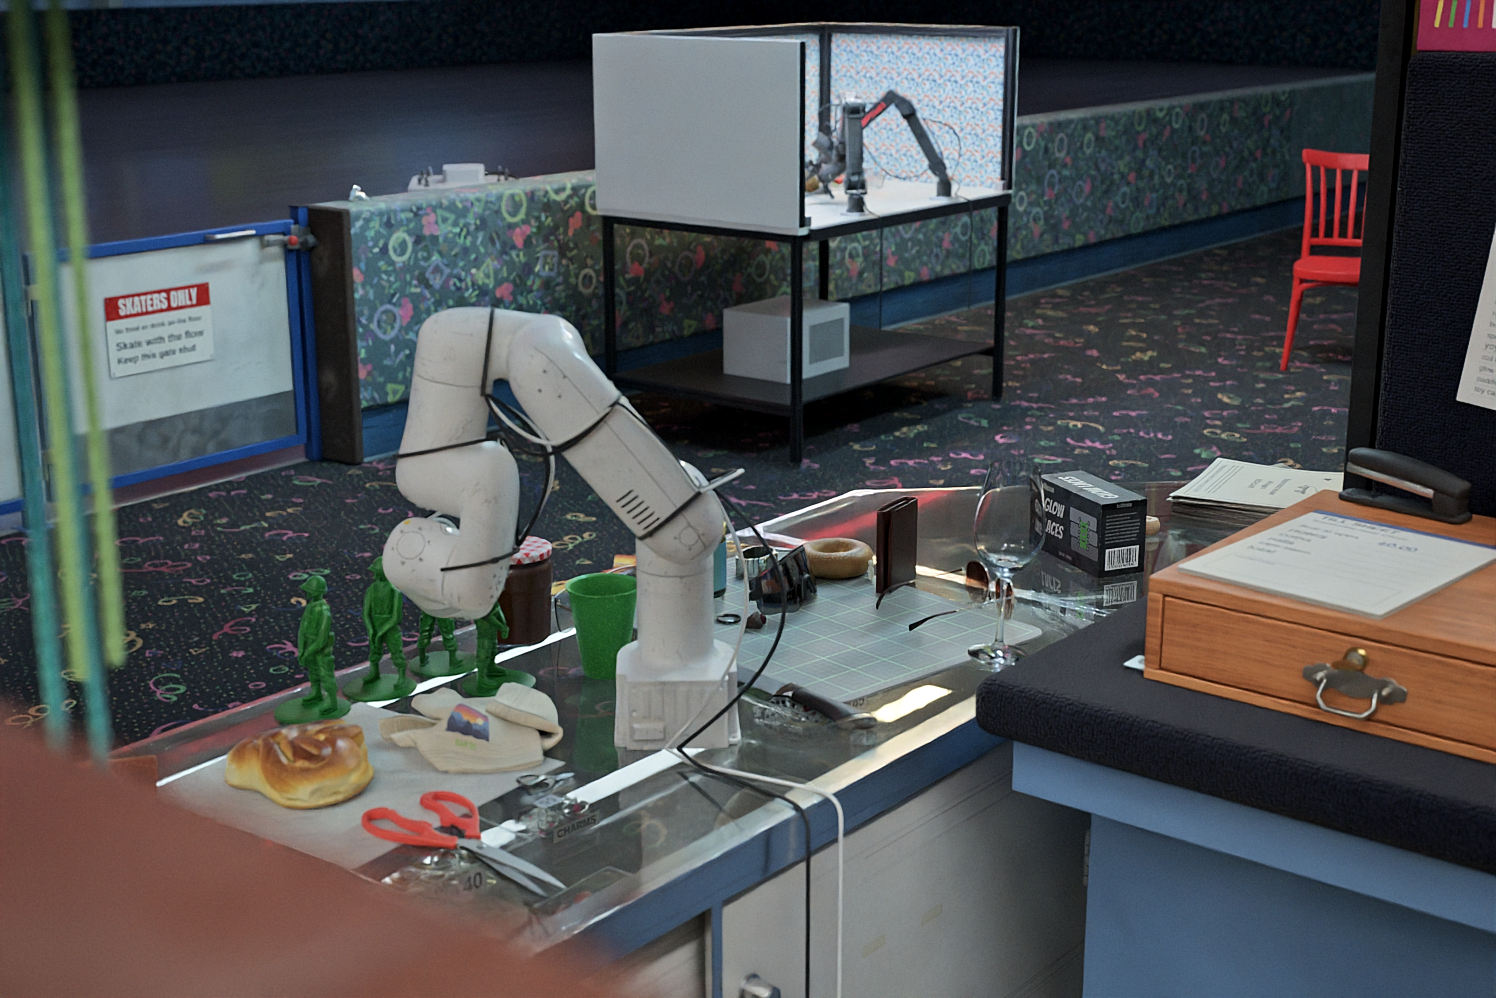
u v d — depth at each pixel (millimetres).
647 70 6931
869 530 2991
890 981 2090
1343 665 1810
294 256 6838
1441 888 1750
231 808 255
